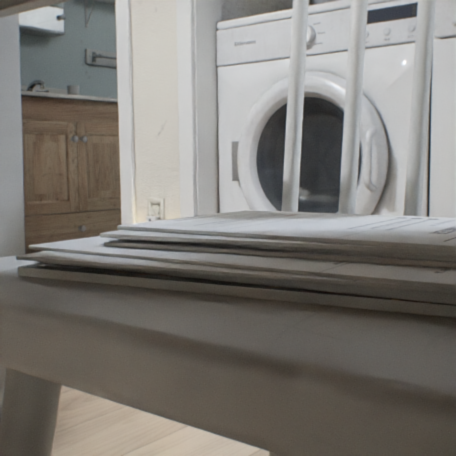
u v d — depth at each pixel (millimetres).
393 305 274
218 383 222
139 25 2160
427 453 178
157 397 241
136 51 2178
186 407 233
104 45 4249
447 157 1657
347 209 586
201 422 230
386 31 1721
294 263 314
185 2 2008
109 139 3659
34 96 3299
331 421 196
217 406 224
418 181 548
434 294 267
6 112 572
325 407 197
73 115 3484
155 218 2148
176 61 2073
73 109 3482
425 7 551
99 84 4235
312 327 251
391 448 184
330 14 1822
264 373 212
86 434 1316
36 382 390
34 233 3321
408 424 181
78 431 1331
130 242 382
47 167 3359
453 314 263
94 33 4183
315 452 200
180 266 322
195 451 1233
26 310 294
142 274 343
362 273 284
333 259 321
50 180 3377
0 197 573
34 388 390
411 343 228
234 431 221
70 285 342
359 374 197
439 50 1647
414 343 227
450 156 1653
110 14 4271
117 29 2202
